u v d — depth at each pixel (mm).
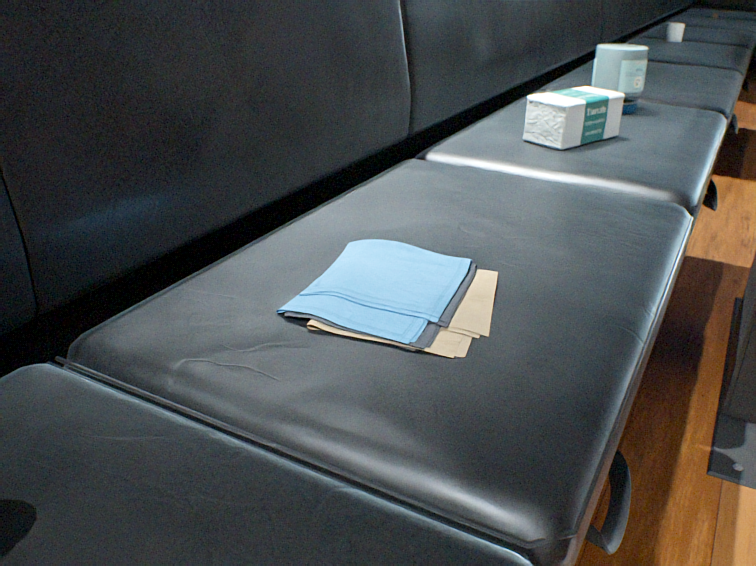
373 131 1219
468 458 559
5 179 633
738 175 2883
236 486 521
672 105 1905
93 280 740
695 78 2257
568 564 525
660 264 925
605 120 1440
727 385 1391
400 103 1283
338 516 498
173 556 455
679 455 1267
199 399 642
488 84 1689
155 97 779
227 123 890
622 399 668
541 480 540
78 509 491
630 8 3147
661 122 1653
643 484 1197
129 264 782
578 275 868
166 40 788
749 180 2823
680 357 1575
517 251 931
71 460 542
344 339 711
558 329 746
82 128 699
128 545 462
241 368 667
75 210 699
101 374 690
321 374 658
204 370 665
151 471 532
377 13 1189
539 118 1395
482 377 658
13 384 639
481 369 670
